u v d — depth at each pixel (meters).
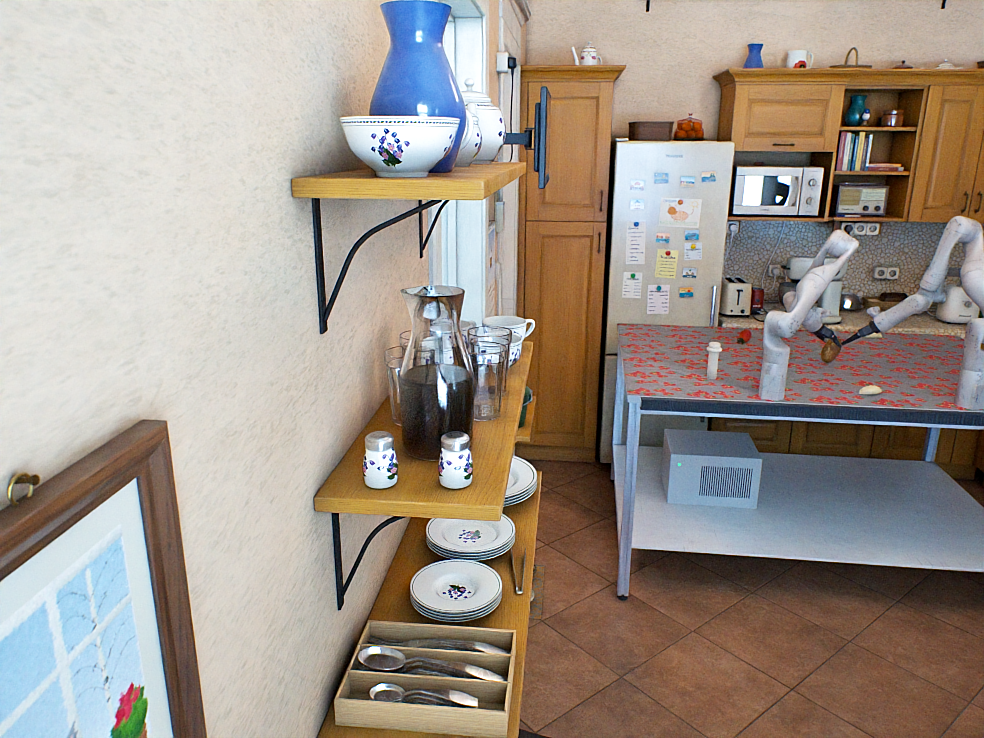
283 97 0.735
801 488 3.612
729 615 3.021
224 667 0.648
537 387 4.319
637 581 3.252
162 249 0.525
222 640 0.642
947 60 3.991
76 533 0.429
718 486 3.399
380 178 0.764
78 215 0.434
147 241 0.506
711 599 3.127
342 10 0.911
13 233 0.384
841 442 4.229
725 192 3.848
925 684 2.642
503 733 0.902
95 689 0.452
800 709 2.520
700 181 3.845
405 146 0.759
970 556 3.024
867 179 4.348
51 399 0.417
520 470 1.557
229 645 0.656
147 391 0.513
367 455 0.876
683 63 4.287
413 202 1.365
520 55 3.724
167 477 0.505
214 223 0.601
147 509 0.496
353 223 0.989
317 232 0.837
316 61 0.826
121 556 0.474
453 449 0.870
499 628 1.111
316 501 0.865
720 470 3.376
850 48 4.180
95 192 0.449
